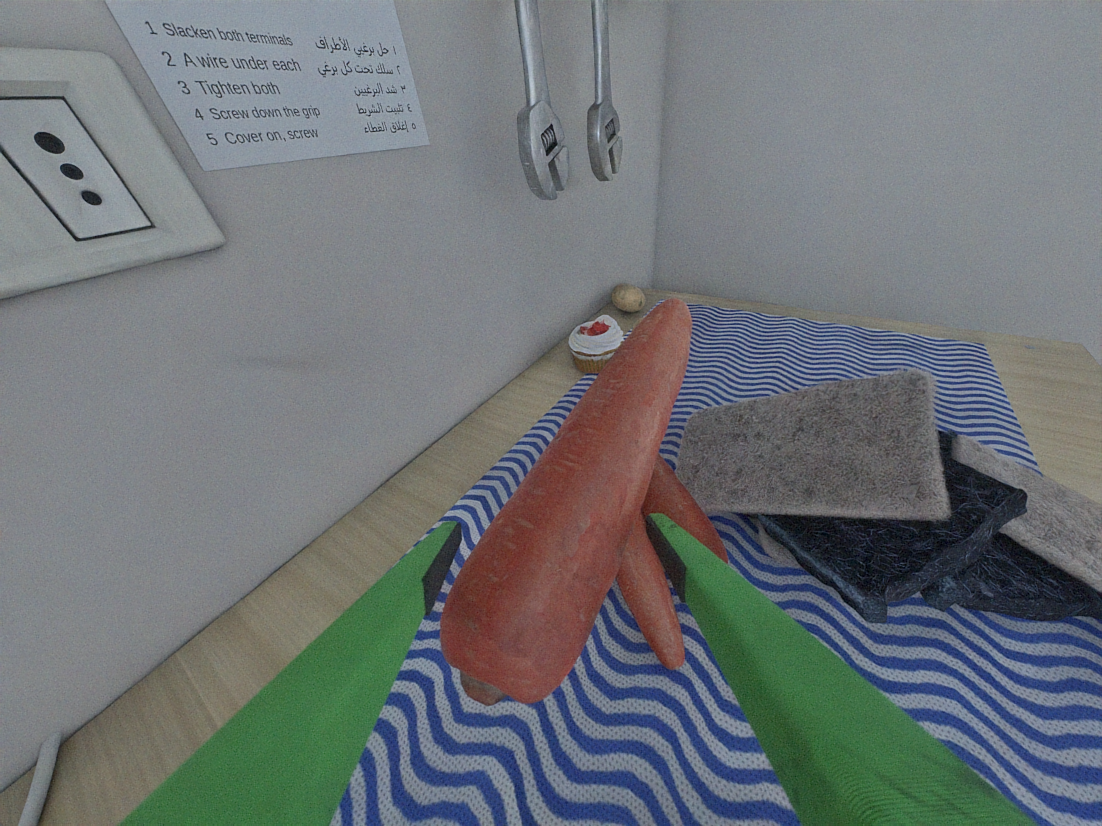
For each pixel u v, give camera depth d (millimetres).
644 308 576
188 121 175
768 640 58
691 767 168
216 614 244
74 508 179
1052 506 218
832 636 204
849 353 426
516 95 336
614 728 181
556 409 388
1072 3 364
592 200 489
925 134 460
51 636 184
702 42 521
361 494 312
